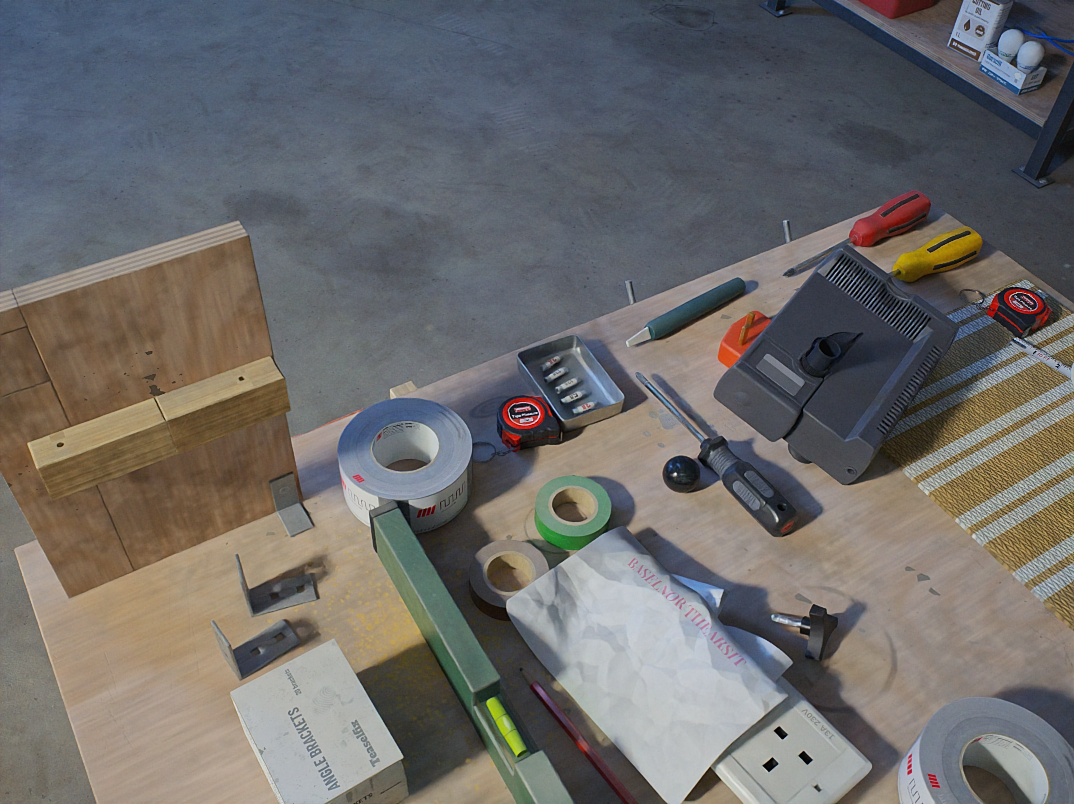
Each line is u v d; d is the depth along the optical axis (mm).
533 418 897
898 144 2715
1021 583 824
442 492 808
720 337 1007
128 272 623
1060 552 841
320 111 2714
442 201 2467
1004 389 967
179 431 695
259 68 2850
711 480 884
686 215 2467
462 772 702
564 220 2435
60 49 2877
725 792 699
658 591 762
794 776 681
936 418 938
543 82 2858
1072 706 753
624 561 791
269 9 3082
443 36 3012
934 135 2751
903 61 3018
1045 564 832
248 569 805
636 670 735
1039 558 836
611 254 2355
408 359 2099
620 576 784
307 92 2775
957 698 754
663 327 991
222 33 2974
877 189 2571
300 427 1963
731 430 924
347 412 1994
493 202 2472
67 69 2807
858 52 3044
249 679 742
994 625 797
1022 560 834
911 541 848
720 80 2903
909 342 920
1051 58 2739
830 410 861
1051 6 2948
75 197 2422
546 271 2305
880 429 847
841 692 753
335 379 2053
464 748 713
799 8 3221
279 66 2861
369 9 3107
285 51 2918
